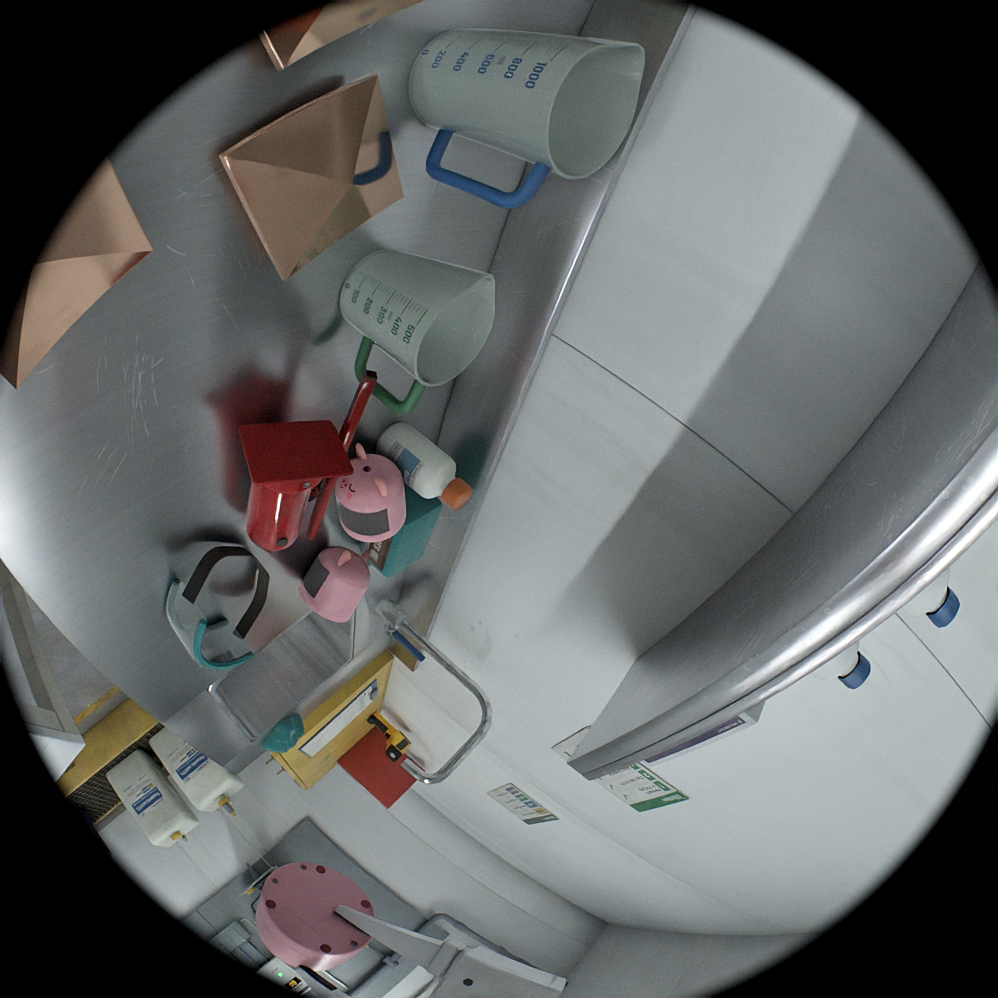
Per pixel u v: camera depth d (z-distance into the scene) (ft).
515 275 1.644
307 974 0.583
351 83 0.645
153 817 4.355
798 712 1.847
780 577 1.220
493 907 6.453
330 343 1.307
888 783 1.613
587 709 2.852
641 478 1.844
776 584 1.215
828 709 1.726
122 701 5.098
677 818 2.939
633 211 1.328
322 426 1.377
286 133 0.622
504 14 0.745
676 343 1.492
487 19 0.735
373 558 2.304
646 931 5.455
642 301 1.488
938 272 0.800
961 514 0.569
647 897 4.404
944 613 0.858
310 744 3.798
